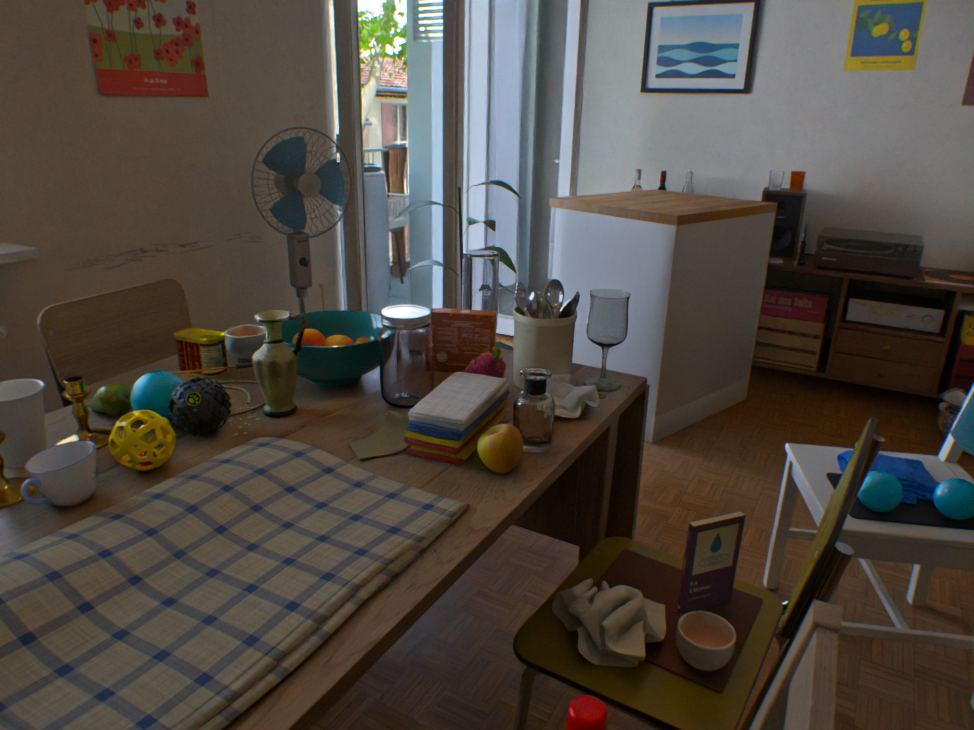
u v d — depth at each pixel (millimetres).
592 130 3976
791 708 597
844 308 3507
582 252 2921
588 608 1118
